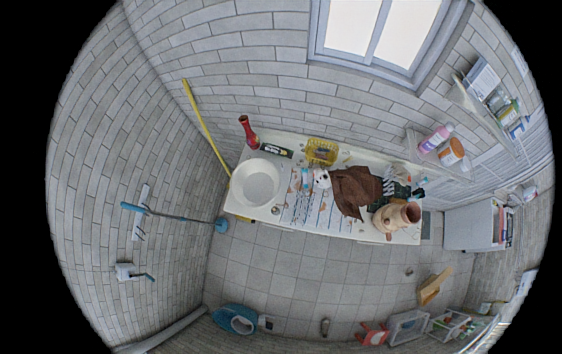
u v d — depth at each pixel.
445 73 0.283
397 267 1.418
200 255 1.266
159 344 0.335
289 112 0.711
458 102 0.300
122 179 0.436
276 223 0.746
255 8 0.256
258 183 0.804
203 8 0.220
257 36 0.356
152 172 0.652
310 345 1.033
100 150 0.273
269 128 0.863
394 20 0.258
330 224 0.749
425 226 1.568
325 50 0.425
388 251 1.485
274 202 0.779
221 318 1.065
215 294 1.273
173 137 0.774
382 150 0.821
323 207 0.777
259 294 1.316
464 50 0.162
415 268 1.400
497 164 0.468
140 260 0.531
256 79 0.543
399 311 1.215
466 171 0.539
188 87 0.576
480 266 1.108
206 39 0.348
